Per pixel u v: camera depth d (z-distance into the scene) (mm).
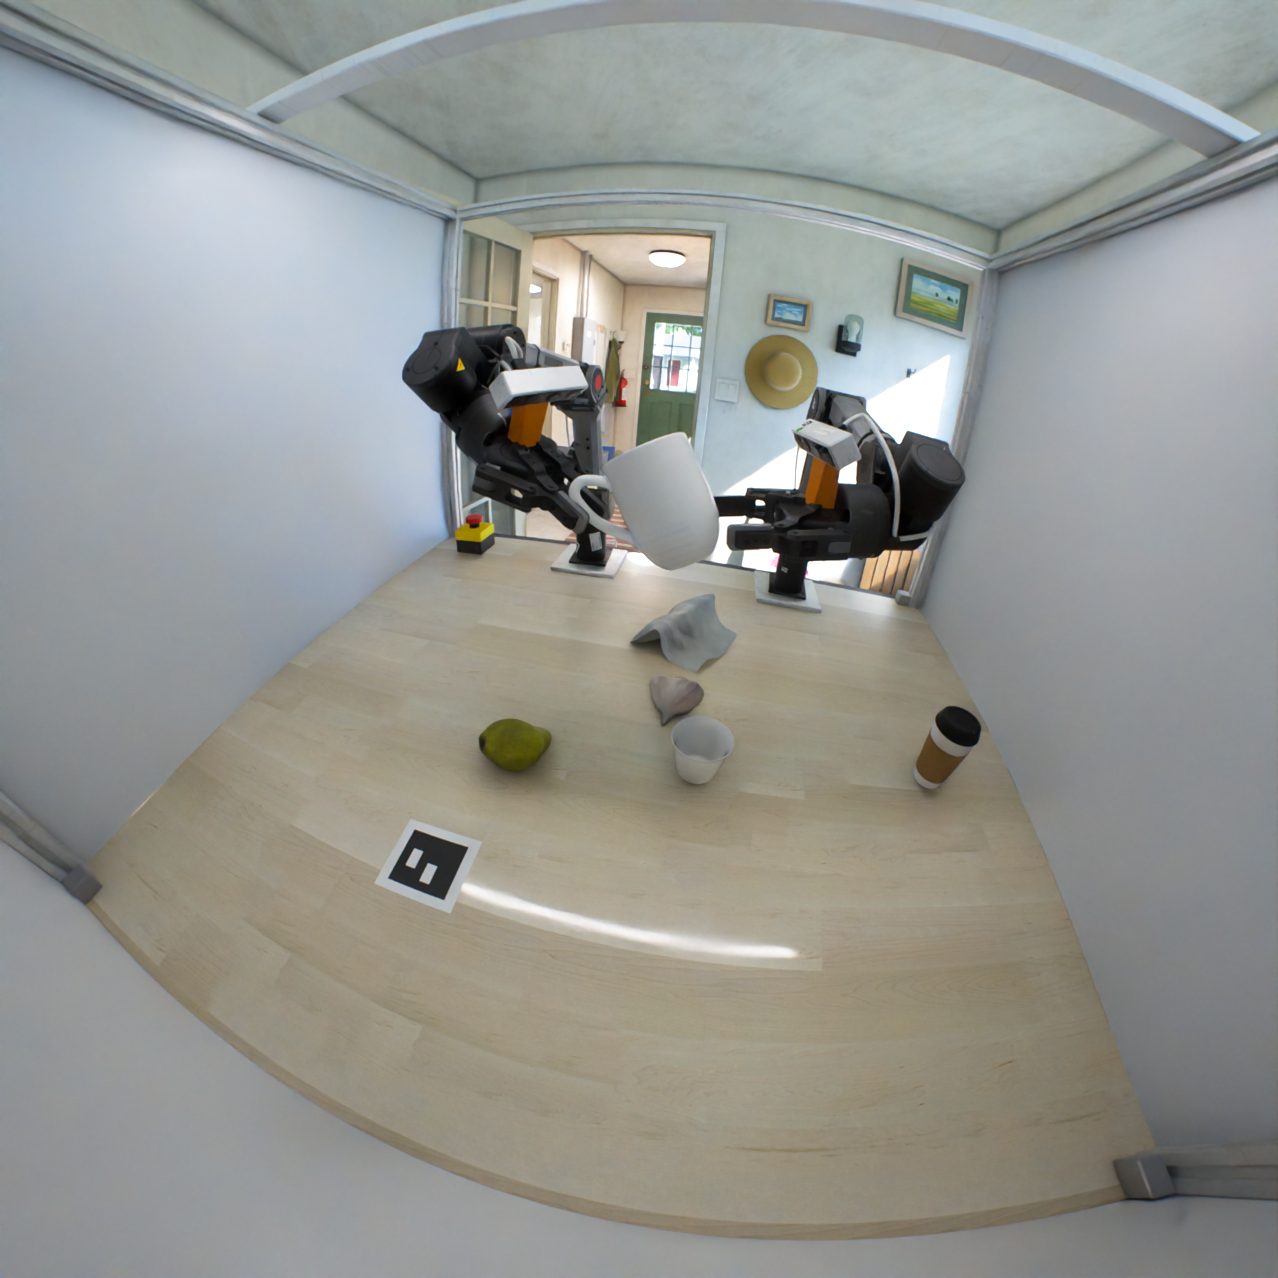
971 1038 240
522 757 473
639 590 903
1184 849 210
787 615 868
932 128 773
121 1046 87
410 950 308
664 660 714
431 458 928
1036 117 551
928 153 914
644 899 387
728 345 1951
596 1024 280
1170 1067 141
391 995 268
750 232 1602
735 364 1997
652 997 304
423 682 618
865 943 341
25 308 137
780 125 1000
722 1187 168
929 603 905
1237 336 165
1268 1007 101
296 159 305
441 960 307
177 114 163
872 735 595
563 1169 176
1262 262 127
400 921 329
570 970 319
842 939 348
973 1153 160
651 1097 229
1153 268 231
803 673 712
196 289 283
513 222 1707
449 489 1019
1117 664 347
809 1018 283
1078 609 427
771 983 315
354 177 394
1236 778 178
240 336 370
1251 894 140
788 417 2089
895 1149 176
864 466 450
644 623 801
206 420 368
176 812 344
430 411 872
